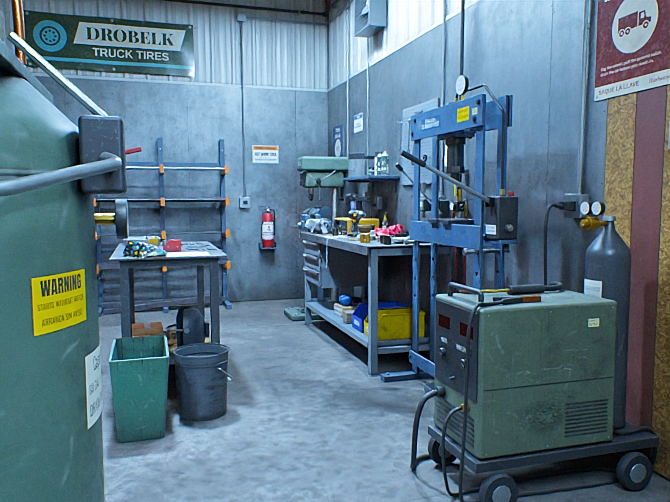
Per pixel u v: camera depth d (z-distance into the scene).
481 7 3.776
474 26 3.861
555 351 2.304
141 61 6.332
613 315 2.371
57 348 0.968
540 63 3.232
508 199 2.978
